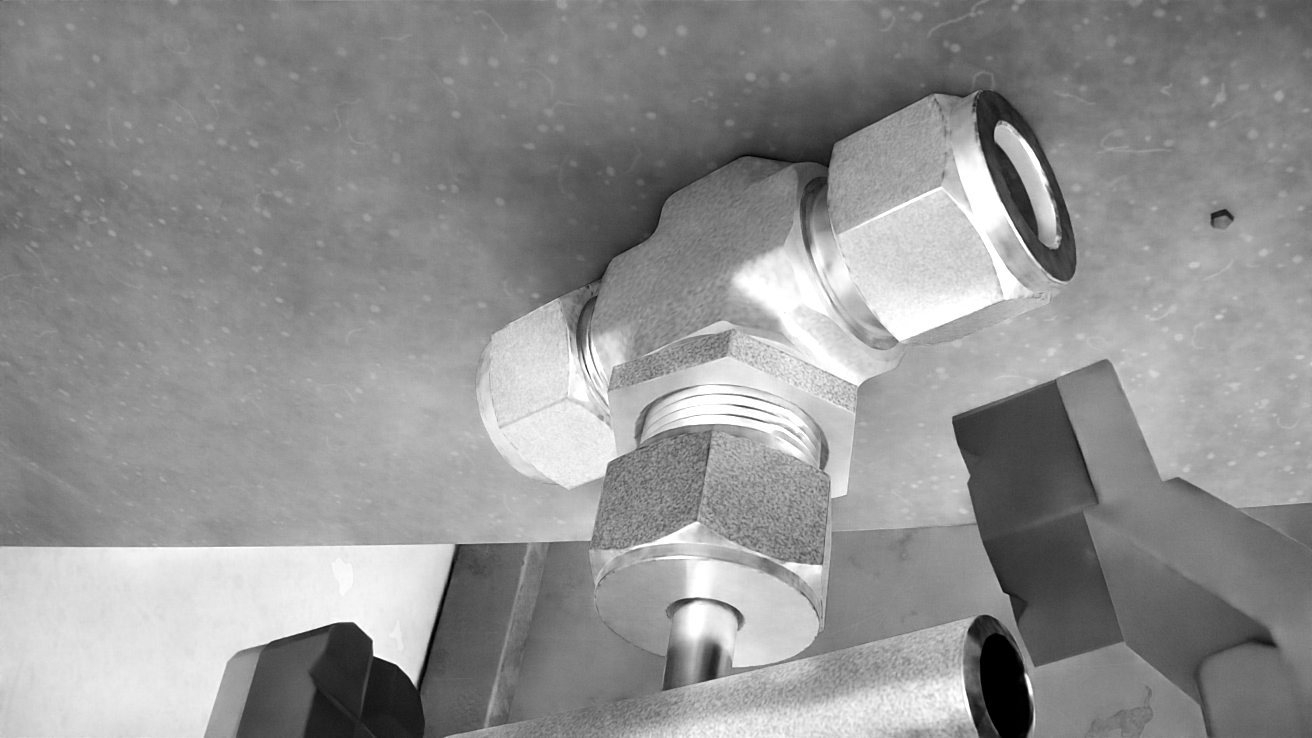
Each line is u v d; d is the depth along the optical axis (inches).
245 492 8.70
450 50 5.30
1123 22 4.67
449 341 6.94
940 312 4.70
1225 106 4.89
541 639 19.95
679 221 5.55
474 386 7.24
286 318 6.99
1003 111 4.81
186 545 9.57
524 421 5.79
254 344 7.24
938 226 4.51
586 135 5.59
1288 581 2.91
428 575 20.05
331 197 6.14
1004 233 4.44
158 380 7.72
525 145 5.69
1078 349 6.23
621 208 5.93
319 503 8.64
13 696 11.40
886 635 18.16
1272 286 5.65
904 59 5.00
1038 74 4.94
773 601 4.42
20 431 8.58
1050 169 5.05
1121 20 4.66
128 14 5.32
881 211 4.59
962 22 4.81
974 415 3.98
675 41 5.10
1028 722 3.58
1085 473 3.57
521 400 5.81
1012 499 3.64
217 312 7.04
